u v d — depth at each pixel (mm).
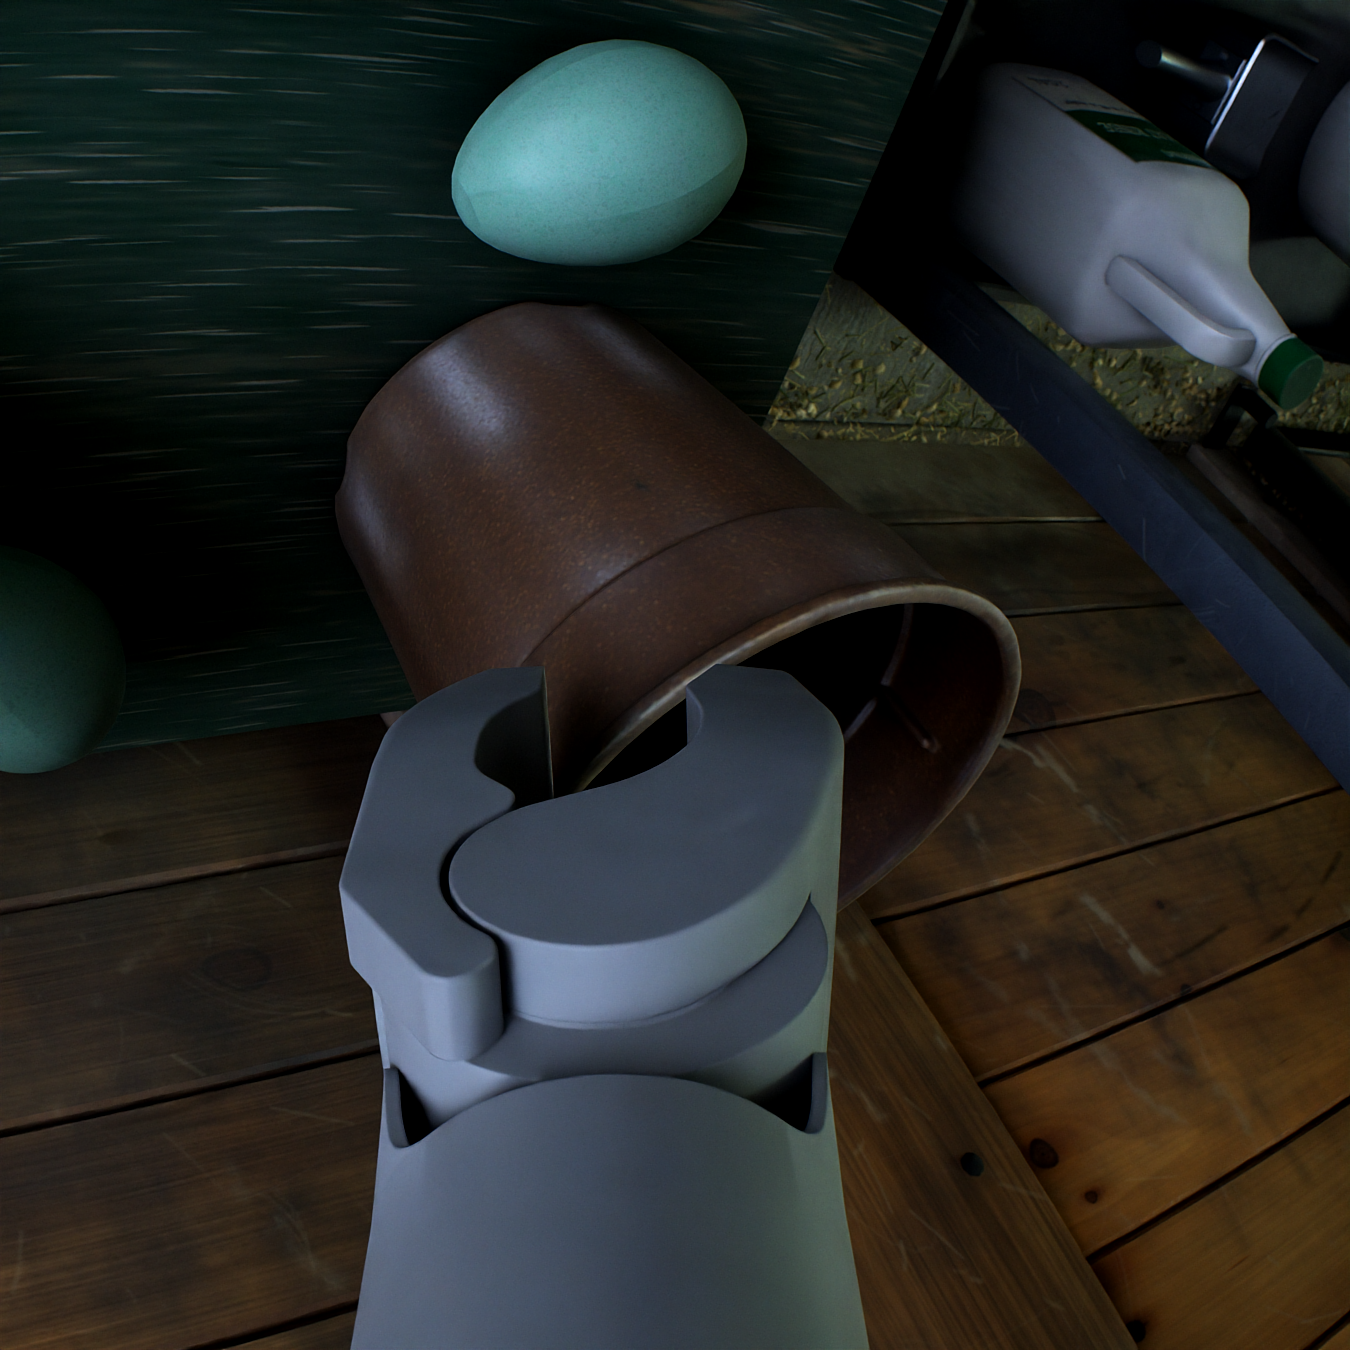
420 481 388
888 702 412
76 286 348
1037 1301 723
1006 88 790
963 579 1239
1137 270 742
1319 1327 770
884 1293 709
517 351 387
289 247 362
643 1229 151
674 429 358
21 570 375
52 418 378
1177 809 1091
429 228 373
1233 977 988
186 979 776
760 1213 156
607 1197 156
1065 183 763
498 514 363
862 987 848
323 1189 710
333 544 456
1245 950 995
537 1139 167
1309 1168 859
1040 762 1081
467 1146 173
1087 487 748
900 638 398
